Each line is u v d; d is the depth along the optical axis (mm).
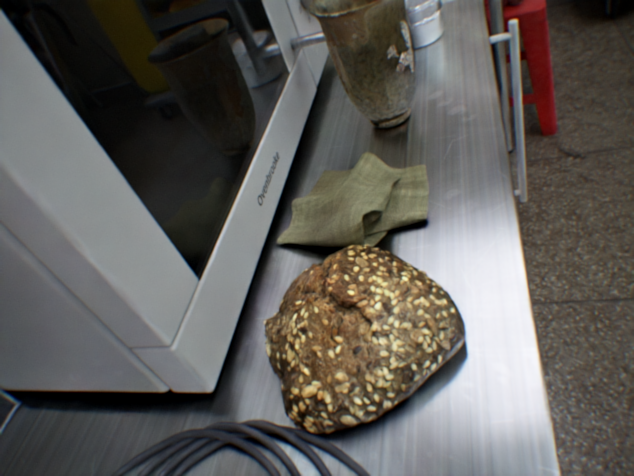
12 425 335
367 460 239
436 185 367
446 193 357
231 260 313
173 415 296
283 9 446
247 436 266
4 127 175
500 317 271
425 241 330
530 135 1771
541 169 1629
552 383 1125
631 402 1043
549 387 1121
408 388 245
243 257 328
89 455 296
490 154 371
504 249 303
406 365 242
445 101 444
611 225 1379
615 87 1805
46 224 194
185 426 288
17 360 297
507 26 1535
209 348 280
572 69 1975
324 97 529
